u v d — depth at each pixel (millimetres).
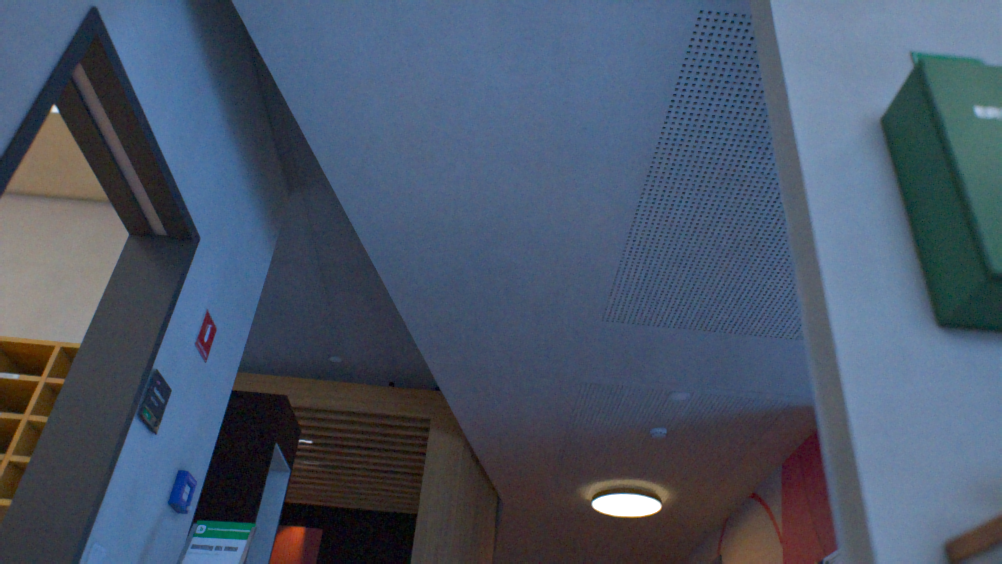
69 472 2181
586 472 5444
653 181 2887
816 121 1452
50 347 2818
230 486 3896
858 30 1614
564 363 4121
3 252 3415
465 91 2580
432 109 2659
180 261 2600
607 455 5152
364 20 2371
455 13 2325
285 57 2516
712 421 4587
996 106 1278
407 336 4926
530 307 3679
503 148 2793
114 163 2341
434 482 5014
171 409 2629
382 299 4576
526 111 2634
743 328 3700
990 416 1125
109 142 2281
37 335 3198
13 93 1647
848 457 1101
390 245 3344
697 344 3851
